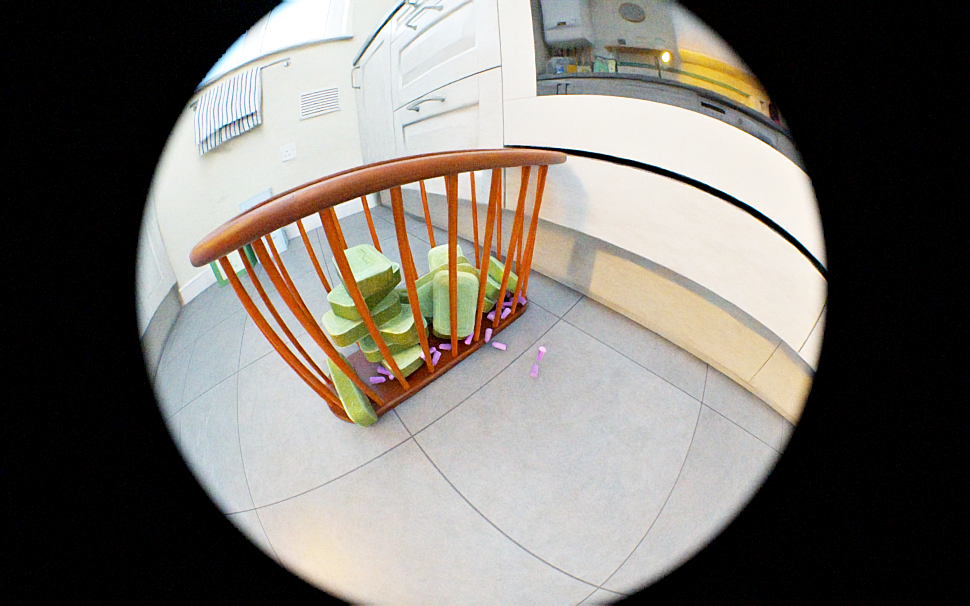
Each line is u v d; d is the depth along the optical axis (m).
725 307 0.209
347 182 0.088
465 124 0.391
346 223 0.941
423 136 0.512
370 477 0.172
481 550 0.108
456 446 0.216
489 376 0.298
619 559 0.063
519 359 0.320
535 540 0.114
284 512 0.087
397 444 0.213
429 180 0.578
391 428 0.230
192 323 0.328
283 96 0.495
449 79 0.351
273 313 0.179
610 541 0.090
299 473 0.147
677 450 0.156
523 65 0.234
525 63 0.229
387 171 0.100
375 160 0.837
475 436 0.226
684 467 0.131
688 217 0.185
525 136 0.309
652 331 0.336
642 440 0.187
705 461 0.120
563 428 0.225
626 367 0.285
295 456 0.166
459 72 0.323
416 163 0.110
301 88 0.538
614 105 0.186
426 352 0.253
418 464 0.194
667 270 0.284
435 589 0.058
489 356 0.327
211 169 0.379
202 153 0.274
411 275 0.175
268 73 0.341
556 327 0.369
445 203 0.688
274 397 0.232
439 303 0.267
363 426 0.206
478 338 0.337
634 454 0.175
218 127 0.278
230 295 0.478
